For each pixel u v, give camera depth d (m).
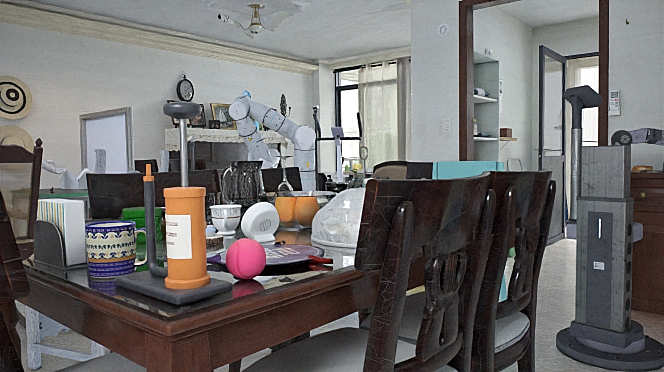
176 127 5.549
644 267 2.590
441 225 0.916
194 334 0.692
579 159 2.359
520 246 1.315
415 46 3.923
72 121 4.885
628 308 2.212
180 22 5.308
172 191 0.717
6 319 1.205
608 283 2.209
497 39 4.934
